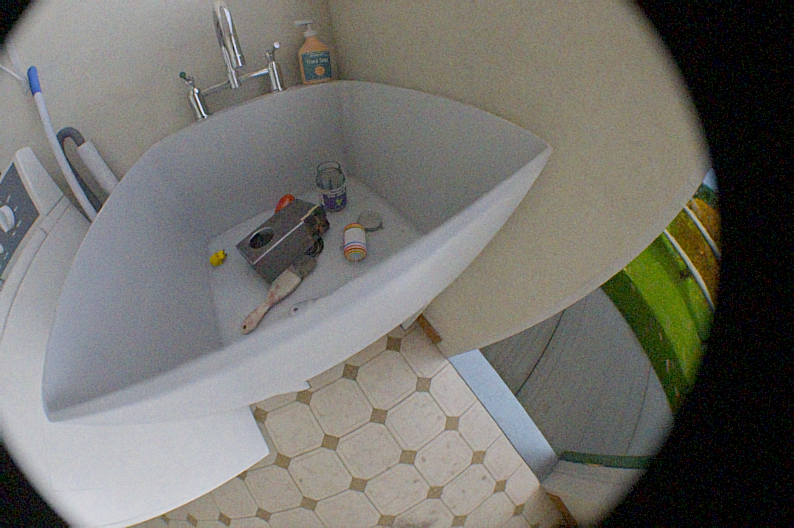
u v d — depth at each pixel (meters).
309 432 0.576
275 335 0.057
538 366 0.543
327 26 0.369
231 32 0.173
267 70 0.366
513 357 0.616
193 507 0.260
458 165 0.292
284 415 0.626
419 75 0.290
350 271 0.421
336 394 0.675
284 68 0.422
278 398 0.675
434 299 0.634
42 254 0.125
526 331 0.669
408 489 0.366
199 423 0.342
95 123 0.225
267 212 0.577
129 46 0.167
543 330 0.639
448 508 0.260
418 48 0.249
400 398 0.631
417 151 0.362
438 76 0.259
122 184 0.224
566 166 0.148
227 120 0.364
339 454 0.508
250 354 0.053
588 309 0.589
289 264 0.421
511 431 0.404
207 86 0.357
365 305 0.068
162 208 0.348
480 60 0.177
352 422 0.593
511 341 0.665
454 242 0.079
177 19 0.191
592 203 0.127
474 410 0.526
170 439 0.224
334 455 0.506
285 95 0.391
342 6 0.295
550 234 0.209
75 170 0.220
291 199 0.522
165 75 0.275
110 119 0.249
